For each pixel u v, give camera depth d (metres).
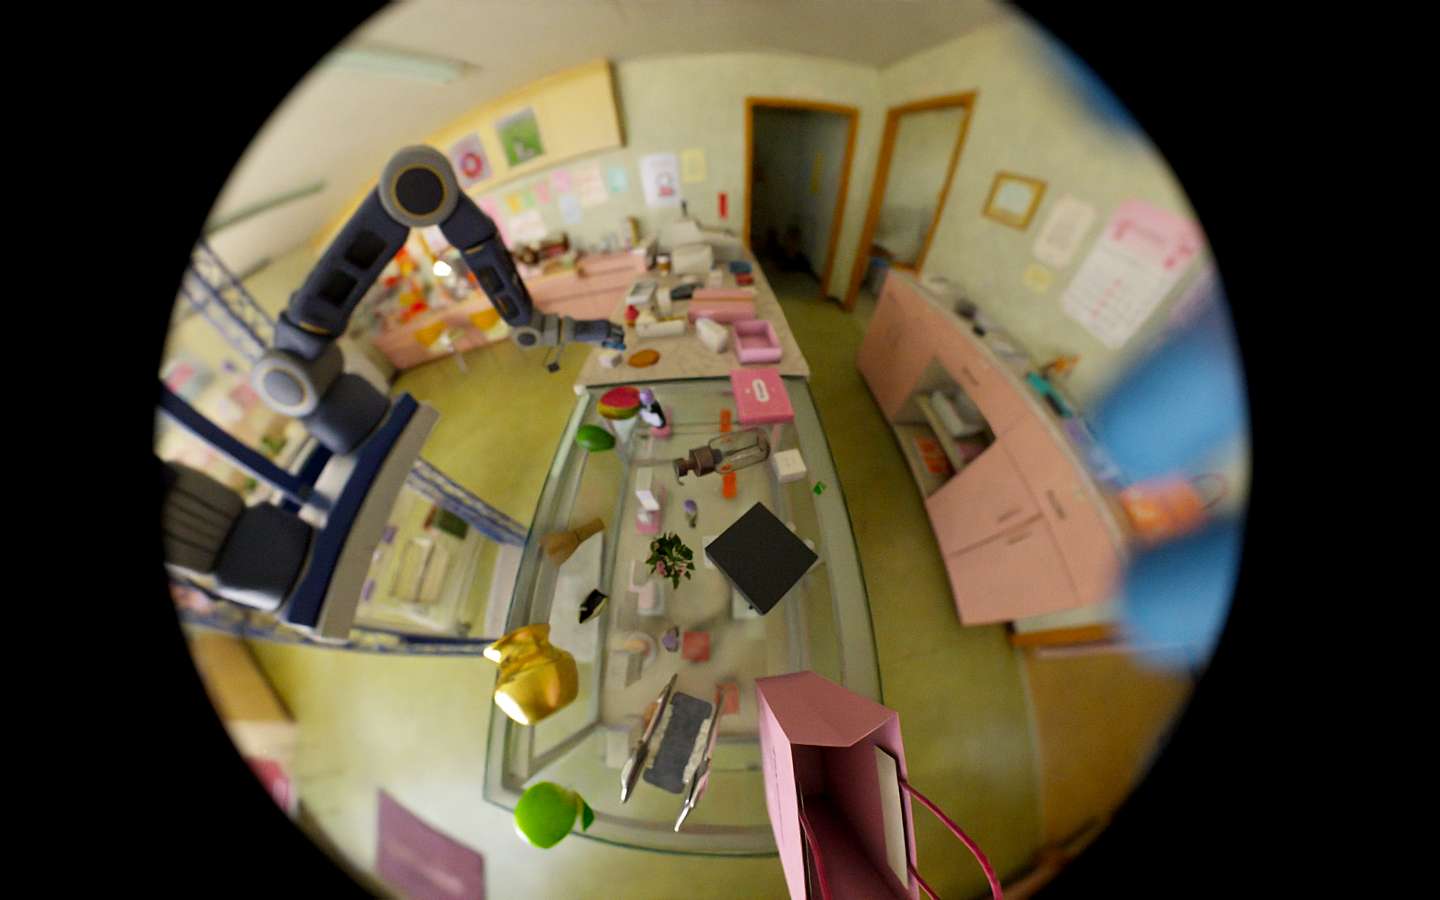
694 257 1.080
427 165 0.139
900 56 0.655
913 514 1.301
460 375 2.610
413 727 0.683
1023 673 0.683
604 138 1.436
